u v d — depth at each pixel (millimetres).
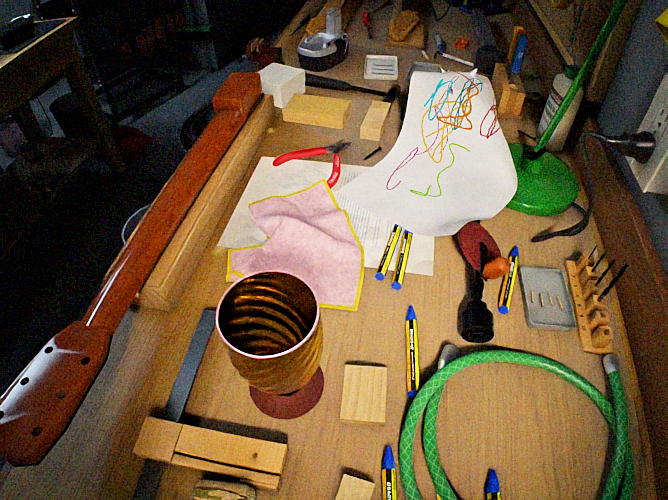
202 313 481
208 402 423
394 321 484
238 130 663
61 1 2159
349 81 884
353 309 494
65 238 1844
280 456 363
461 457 378
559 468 362
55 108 2153
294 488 365
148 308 504
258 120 704
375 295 509
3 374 1373
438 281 521
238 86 683
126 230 1536
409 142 677
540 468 364
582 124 656
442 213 578
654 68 460
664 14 259
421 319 484
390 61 943
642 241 450
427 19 1156
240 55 3130
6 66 1262
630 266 469
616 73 568
